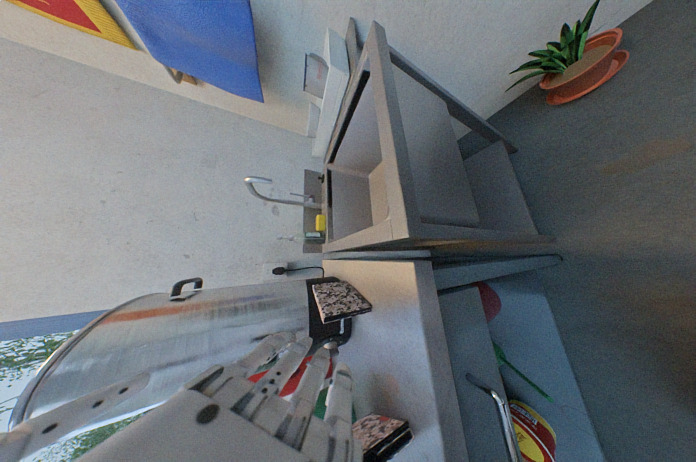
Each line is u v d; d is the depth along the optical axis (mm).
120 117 477
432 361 140
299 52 463
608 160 438
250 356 79
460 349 187
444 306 194
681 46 359
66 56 452
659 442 366
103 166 435
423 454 140
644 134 394
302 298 304
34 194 371
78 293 364
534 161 573
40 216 367
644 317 386
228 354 217
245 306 262
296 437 51
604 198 441
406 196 184
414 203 188
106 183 429
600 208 447
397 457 172
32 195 370
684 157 352
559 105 523
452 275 217
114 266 399
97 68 482
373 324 232
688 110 350
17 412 142
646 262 386
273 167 660
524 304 472
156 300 248
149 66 482
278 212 622
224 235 522
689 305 343
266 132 687
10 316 320
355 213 652
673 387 354
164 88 544
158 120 519
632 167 406
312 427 54
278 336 111
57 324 360
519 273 485
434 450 130
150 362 186
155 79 517
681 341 349
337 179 654
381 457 138
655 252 377
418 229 179
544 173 549
